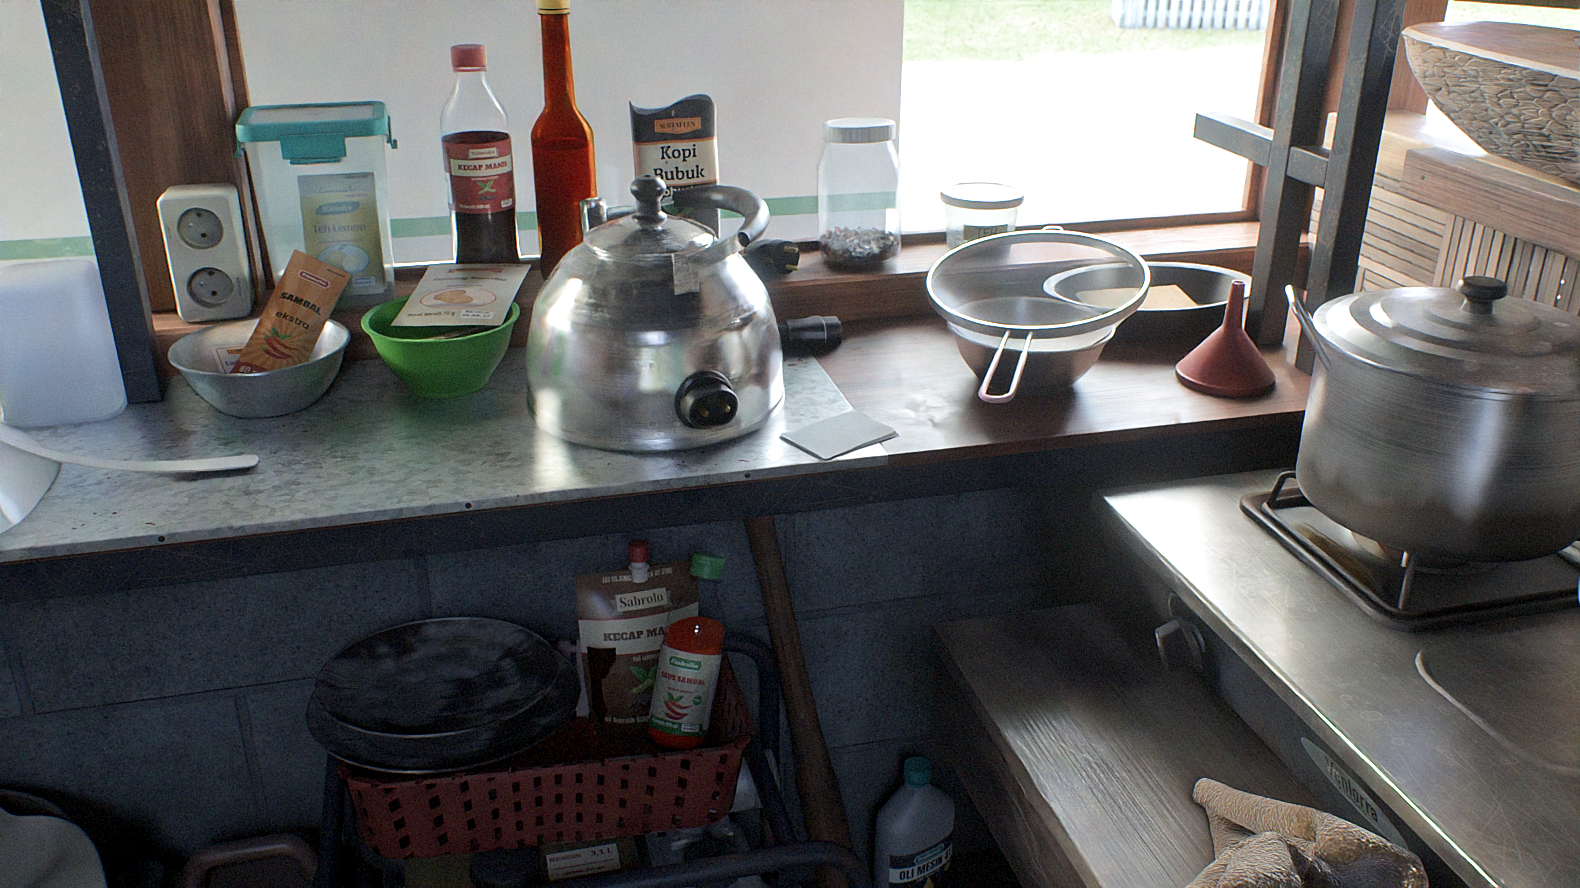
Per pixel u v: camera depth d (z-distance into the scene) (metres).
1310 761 0.907
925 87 7.010
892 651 1.614
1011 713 1.039
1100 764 0.983
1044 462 1.172
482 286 1.267
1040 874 0.980
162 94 1.221
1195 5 8.936
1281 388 1.246
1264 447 1.225
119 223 1.144
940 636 1.138
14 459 1.033
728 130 1.751
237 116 1.286
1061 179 5.184
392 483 1.062
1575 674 0.894
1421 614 0.953
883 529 1.541
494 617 1.463
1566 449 0.911
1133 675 1.086
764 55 1.722
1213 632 0.992
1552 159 1.184
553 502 1.057
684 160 1.344
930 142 5.789
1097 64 7.697
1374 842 0.778
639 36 1.678
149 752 1.427
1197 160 5.482
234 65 1.270
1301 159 1.250
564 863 1.227
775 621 1.496
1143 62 7.764
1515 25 1.354
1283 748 0.946
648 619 1.381
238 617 1.390
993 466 1.161
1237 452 1.219
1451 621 0.944
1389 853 0.774
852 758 1.666
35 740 1.390
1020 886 1.724
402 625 1.343
